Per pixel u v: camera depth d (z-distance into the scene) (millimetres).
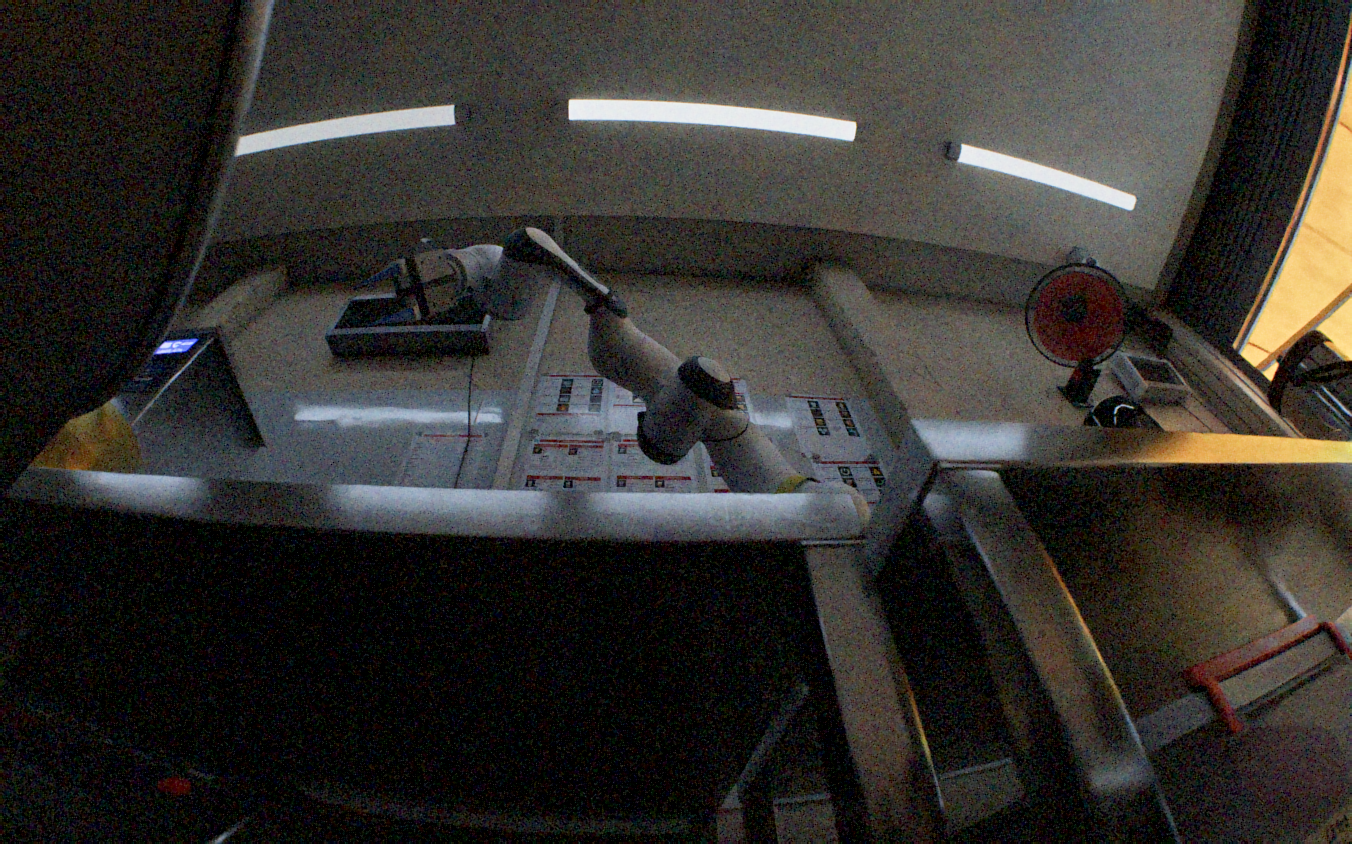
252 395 1571
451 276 884
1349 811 126
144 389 839
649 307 2123
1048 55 1615
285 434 1432
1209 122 1663
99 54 63
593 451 1454
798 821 779
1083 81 1663
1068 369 2043
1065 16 1492
